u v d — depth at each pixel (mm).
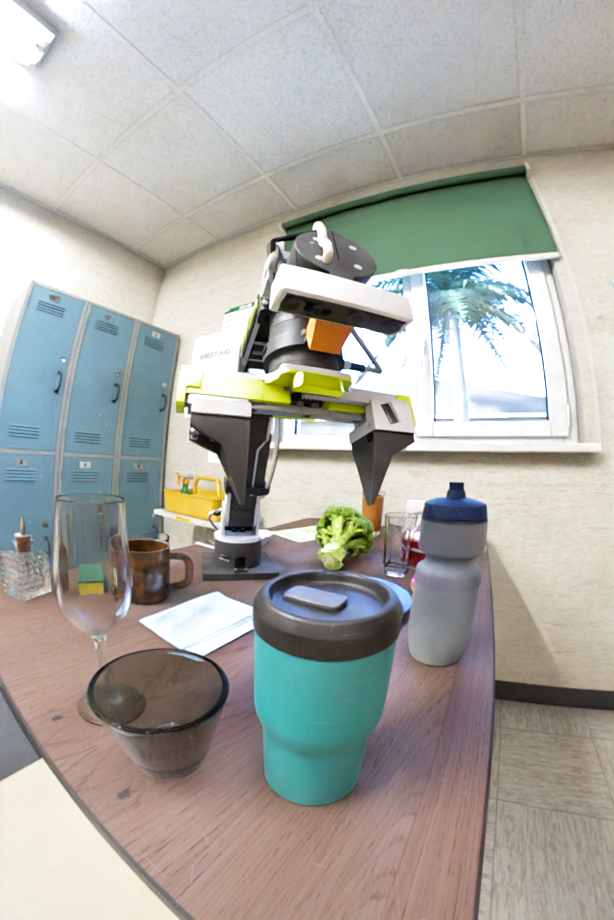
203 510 1234
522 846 258
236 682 247
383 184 1275
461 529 283
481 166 1034
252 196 1413
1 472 1001
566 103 607
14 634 244
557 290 939
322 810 108
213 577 521
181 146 1026
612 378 788
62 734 137
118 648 273
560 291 907
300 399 231
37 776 207
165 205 1434
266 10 439
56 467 1215
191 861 68
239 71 668
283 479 1364
